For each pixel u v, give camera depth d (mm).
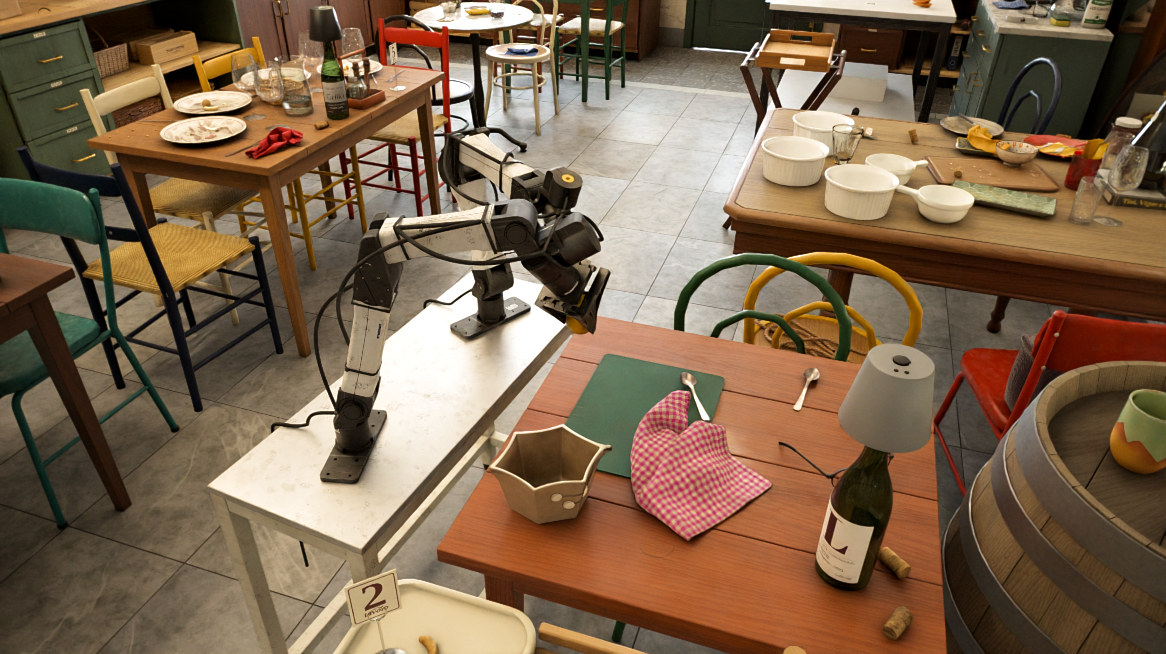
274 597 2031
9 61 3521
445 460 1487
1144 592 1023
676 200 4188
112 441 2527
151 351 2953
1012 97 3537
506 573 1165
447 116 3859
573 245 1241
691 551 1192
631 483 1312
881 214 2200
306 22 5722
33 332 1932
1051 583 1126
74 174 2227
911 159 2598
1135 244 2088
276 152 2581
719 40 6894
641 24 6427
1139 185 2325
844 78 4900
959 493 2377
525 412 1466
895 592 1133
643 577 1150
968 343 3067
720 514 1247
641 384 1536
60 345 1977
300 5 5627
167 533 2207
